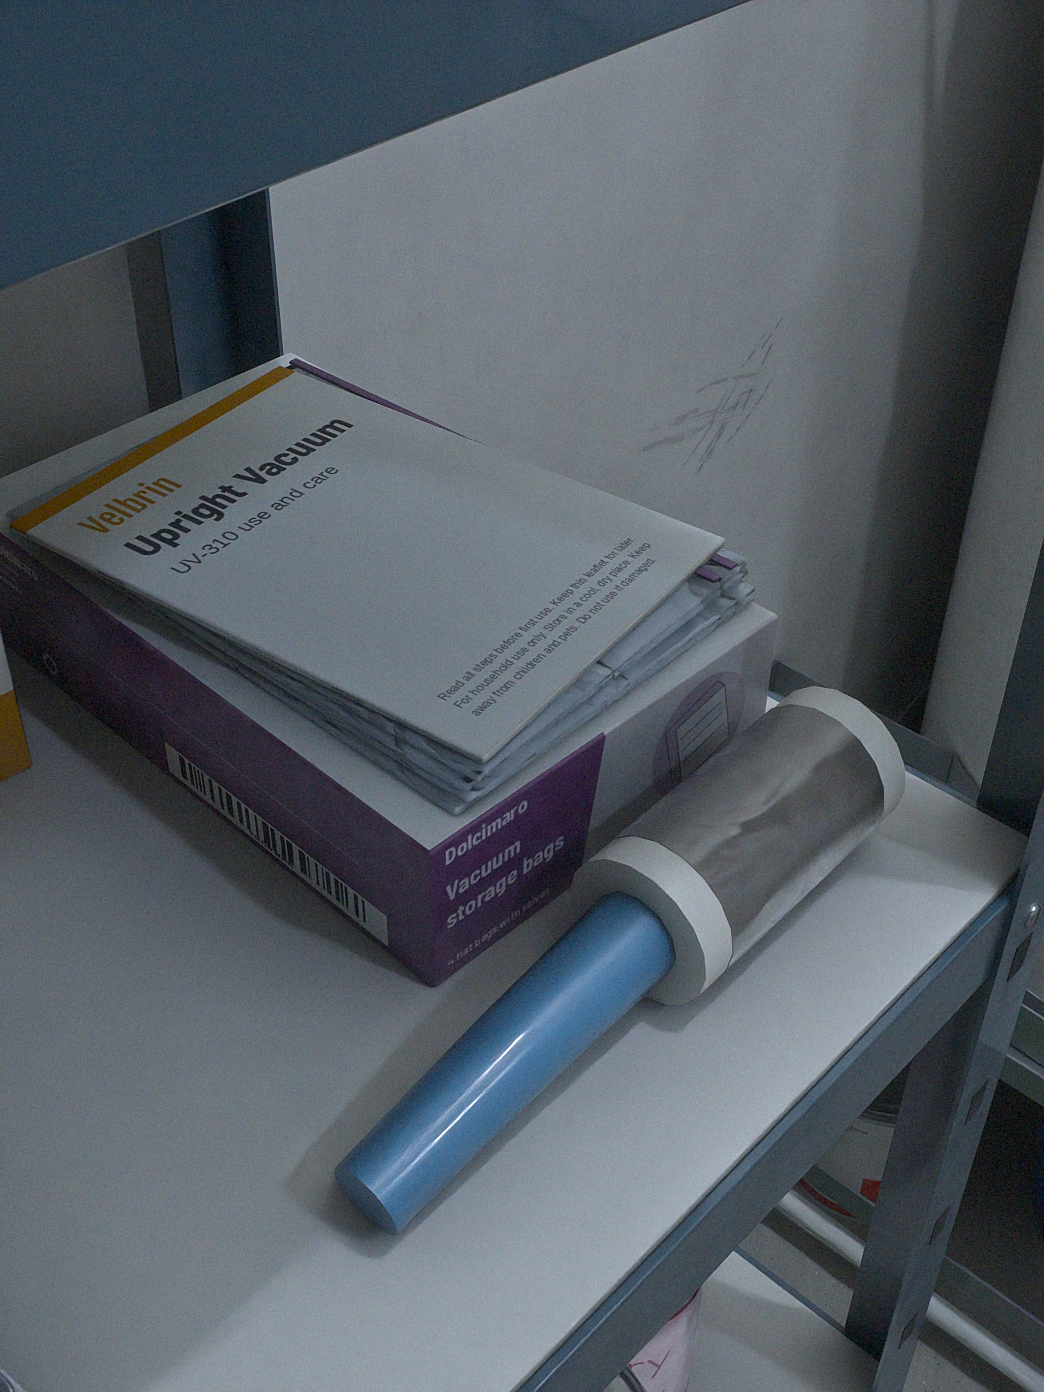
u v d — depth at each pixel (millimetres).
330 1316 401
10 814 534
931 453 1361
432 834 449
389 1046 463
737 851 459
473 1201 426
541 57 189
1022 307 1071
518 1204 425
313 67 165
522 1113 446
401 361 833
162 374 722
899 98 1075
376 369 822
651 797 520
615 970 443
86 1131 441
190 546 528
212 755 514
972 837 527
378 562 522
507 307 876
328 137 171
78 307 674
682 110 912
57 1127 442
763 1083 454
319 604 505
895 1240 688
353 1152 412
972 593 1180
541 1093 451
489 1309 403
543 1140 440
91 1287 407
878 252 1146
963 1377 1462
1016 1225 1578
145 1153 436
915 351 1256
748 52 933
